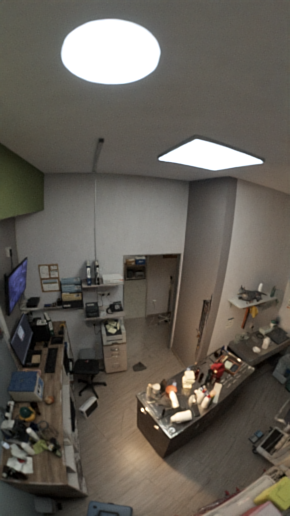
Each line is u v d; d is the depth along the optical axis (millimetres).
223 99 504
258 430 1810
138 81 447
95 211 2510
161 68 374
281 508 321
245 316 2745
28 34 167
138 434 1945
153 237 2905
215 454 1601
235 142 920
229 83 400
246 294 2403
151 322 4697
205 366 2258
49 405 1374
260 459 1383
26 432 946
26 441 909
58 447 964
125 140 1075
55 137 927
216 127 765
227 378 2030
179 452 1680
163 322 4721
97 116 709
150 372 3125
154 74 406
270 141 779
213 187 2273
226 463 1443
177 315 3462
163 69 378
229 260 2339
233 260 2364
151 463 1527
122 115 712
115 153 1397
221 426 2024
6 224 1873
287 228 2610
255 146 910
